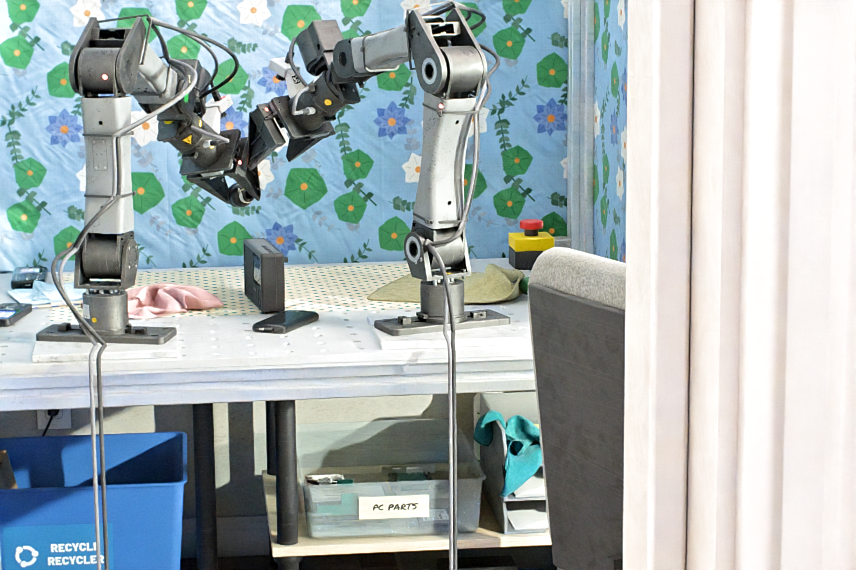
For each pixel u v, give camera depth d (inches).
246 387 114.88
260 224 141.50
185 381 113.93
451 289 117.91
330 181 141.61
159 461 169.16
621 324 85.88
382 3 139.89
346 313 125.73
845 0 19.56
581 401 90.01
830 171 19.92
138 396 113.73
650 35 21.13
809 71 19.74
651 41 21.10
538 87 142.34
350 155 141.47
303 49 126.76
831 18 19.65
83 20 137.46
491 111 142.21
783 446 20.40
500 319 119.29
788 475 20.46
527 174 143.34
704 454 21.19
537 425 164.65
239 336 119.16
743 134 20.07
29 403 113.00
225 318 124.29
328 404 174.05
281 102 127.35
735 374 20.52
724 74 19.96
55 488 153.31
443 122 115.61
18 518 153.81
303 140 131.05
